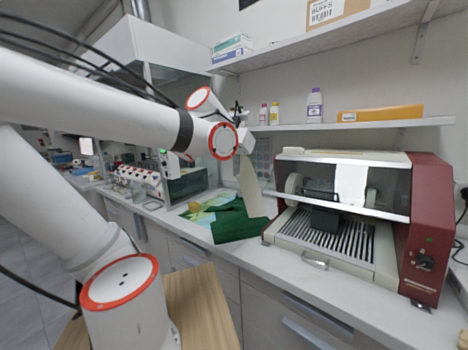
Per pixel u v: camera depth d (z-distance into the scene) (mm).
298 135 1033
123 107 253
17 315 1522
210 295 507
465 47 637
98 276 324
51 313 1506
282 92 1032
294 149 774
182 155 467
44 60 3407
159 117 288
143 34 889
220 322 437
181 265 1084
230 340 401
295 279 581
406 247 484
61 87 211
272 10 966
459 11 626
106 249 374
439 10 608
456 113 678
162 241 1168
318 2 688
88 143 2930
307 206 963
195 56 1141
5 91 186
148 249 1348
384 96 777
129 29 847
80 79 229
